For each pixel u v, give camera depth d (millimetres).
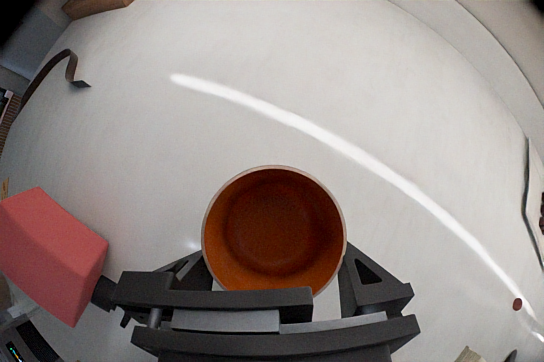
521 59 92
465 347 224
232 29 172
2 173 141
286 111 185
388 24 182
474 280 215
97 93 164
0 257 59
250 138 185
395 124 192
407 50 187
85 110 165
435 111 194
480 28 110
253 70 179
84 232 152
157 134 178
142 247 184
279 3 172
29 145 153
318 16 177
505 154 208
